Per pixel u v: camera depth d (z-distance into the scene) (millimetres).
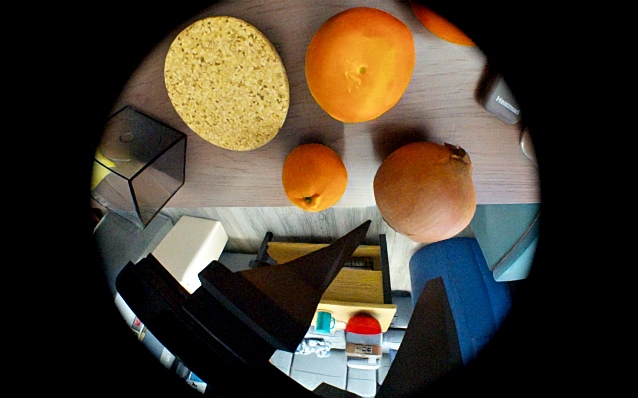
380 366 1772
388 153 168
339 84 90
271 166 197
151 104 164
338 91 92
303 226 1284
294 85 141
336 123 156
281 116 141
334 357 1894
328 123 157
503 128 133
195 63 120
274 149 183
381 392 83
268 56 114
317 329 948
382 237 1194
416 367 78
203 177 223
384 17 73
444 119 139
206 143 189
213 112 145
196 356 51
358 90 90
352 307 923
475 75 113
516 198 174
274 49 113
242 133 155
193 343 53
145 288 58
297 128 165
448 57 110
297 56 126
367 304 913
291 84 140
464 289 904
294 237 1392
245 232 1447
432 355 75
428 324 88
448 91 125
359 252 1210
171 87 134
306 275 66
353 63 83
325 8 104
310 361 1893
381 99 93
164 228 1420
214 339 54
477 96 122
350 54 81
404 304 1627
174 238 1256
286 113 141
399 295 1839
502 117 116
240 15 111
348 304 929
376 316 980
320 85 94
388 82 86
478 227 827
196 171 218
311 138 169
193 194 249
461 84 120
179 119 173
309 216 1203
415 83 126
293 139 172
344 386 1707
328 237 1328
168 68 123
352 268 1233
